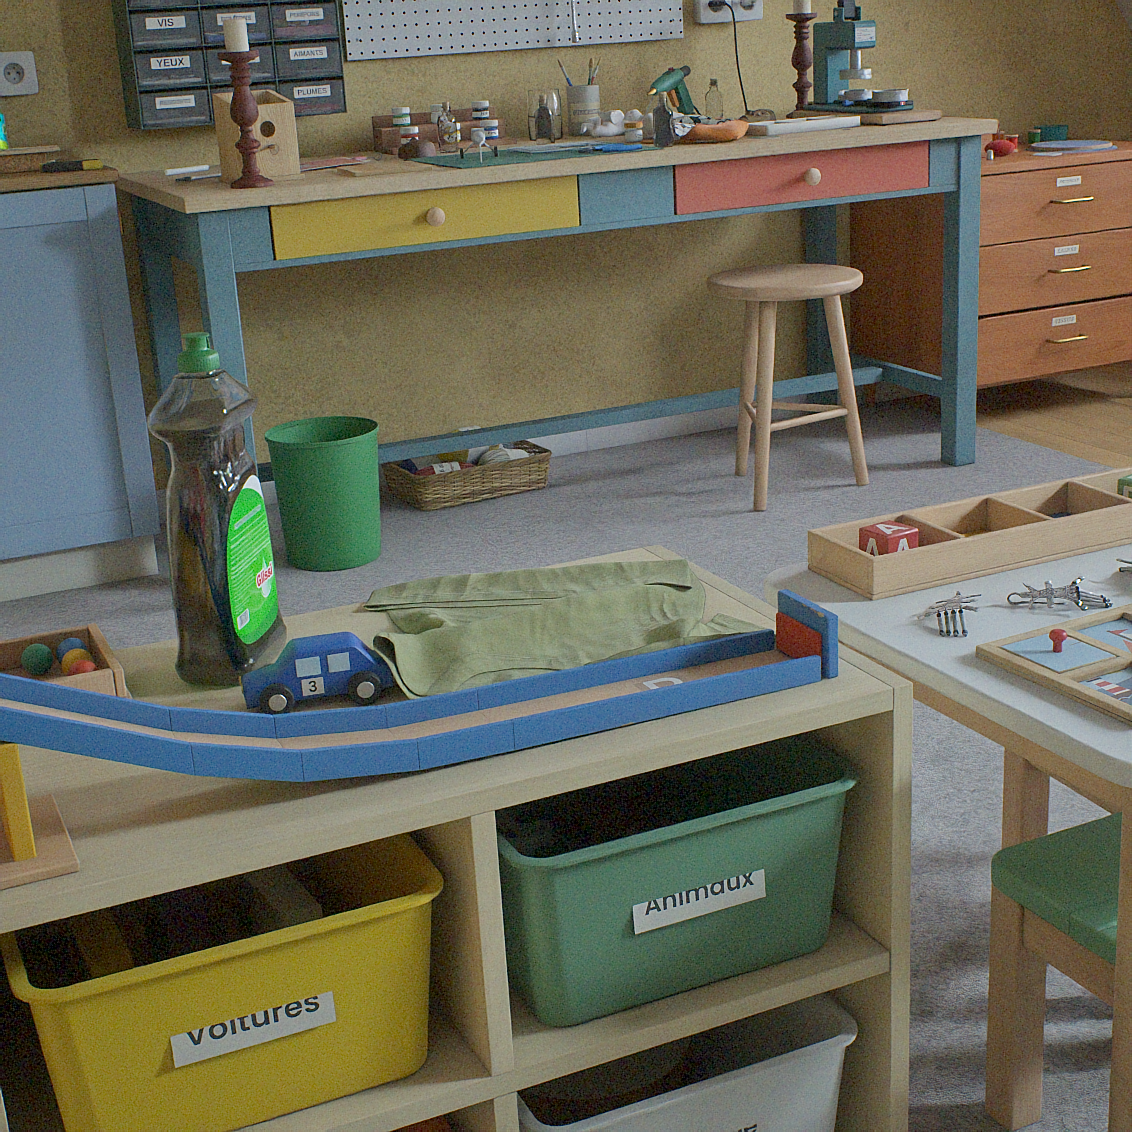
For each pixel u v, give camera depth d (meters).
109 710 1.111
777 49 3.969
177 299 3.544
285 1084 1.147
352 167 3.138
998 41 4.218
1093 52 4.347
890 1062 1.348
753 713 1.215
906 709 1.256
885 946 1.322
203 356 1.271
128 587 3.231
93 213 3.025
